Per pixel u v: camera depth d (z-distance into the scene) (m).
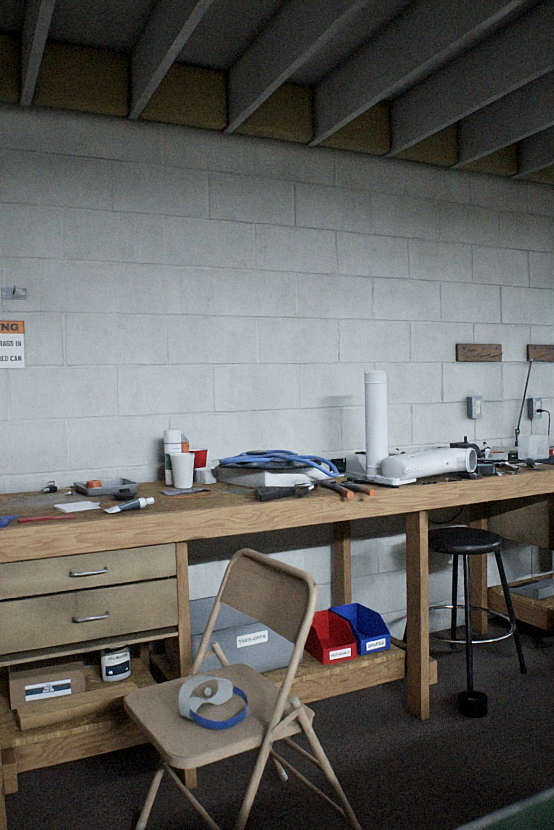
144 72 2.320
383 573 3.173
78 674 2.158
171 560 1.973
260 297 2.856
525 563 3.580
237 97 2.591
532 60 2.252
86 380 2.547
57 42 2.380
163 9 2.087
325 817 1.876
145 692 1.769
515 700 2.549
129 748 2.279
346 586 2.901
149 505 2.082
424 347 3.243
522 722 2.376
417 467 2.379
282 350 2.908
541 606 2.951
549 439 3.636
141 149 2.615
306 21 2.060
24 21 2.204
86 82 2.426
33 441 2.466
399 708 2.525
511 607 2.786
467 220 3.345
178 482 2.425
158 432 2.675
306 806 1.931
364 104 2.503
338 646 2.416
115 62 2.470
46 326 2.476
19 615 1.787
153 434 2.666
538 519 2.952
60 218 2.489
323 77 2.757
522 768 2.081
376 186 3.101
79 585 1.857
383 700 2.596
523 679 2.731
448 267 3.298
